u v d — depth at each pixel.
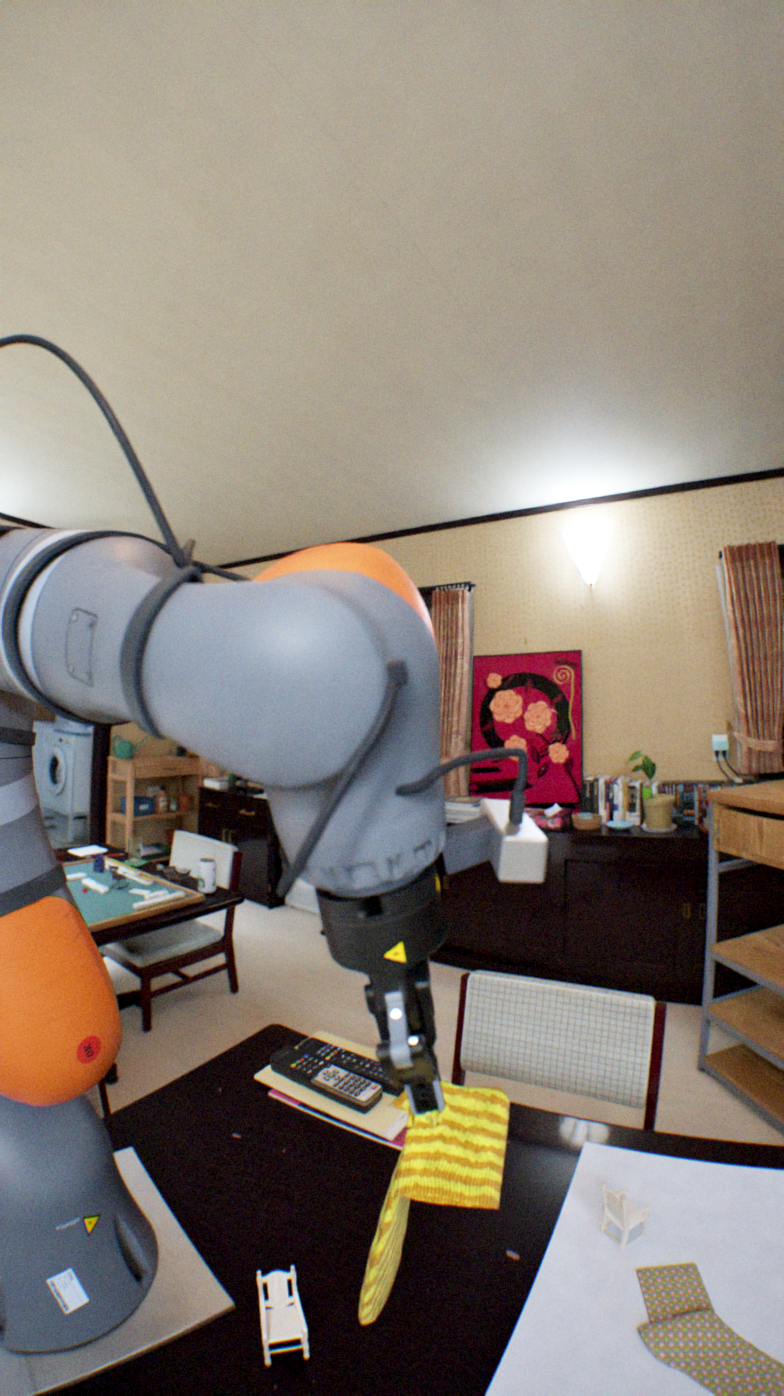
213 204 1.066
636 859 1.985
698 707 2.336
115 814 3.307
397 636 0.265
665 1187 0.469
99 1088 0.715
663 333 1.489
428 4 0.652
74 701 0.298
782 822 1.221
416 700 0.271
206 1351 0.256
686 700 2.372
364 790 0.260
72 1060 0.327
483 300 1.411
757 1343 0.227
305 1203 0.476
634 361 1.642
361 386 1.849
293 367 1.730
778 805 1.248
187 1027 1.608
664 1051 1.446
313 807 0.261
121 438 0.259
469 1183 0.235
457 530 3.196
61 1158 0.330
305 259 1.259
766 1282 0.294
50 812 4.316
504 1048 0.947
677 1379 0.213
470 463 2.450
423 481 2.657
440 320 1.502
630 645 2.562
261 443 2.258
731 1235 0.369
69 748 4.040
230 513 3.090
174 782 3.923
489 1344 0.282
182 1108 0.636
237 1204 0.462
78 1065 0.330
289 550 3.826
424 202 1.086
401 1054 0.228
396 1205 0.248
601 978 1.921
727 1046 1.406
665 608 2.509
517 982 1.002
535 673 2.758
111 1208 0.339
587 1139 0.586
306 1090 0.701
